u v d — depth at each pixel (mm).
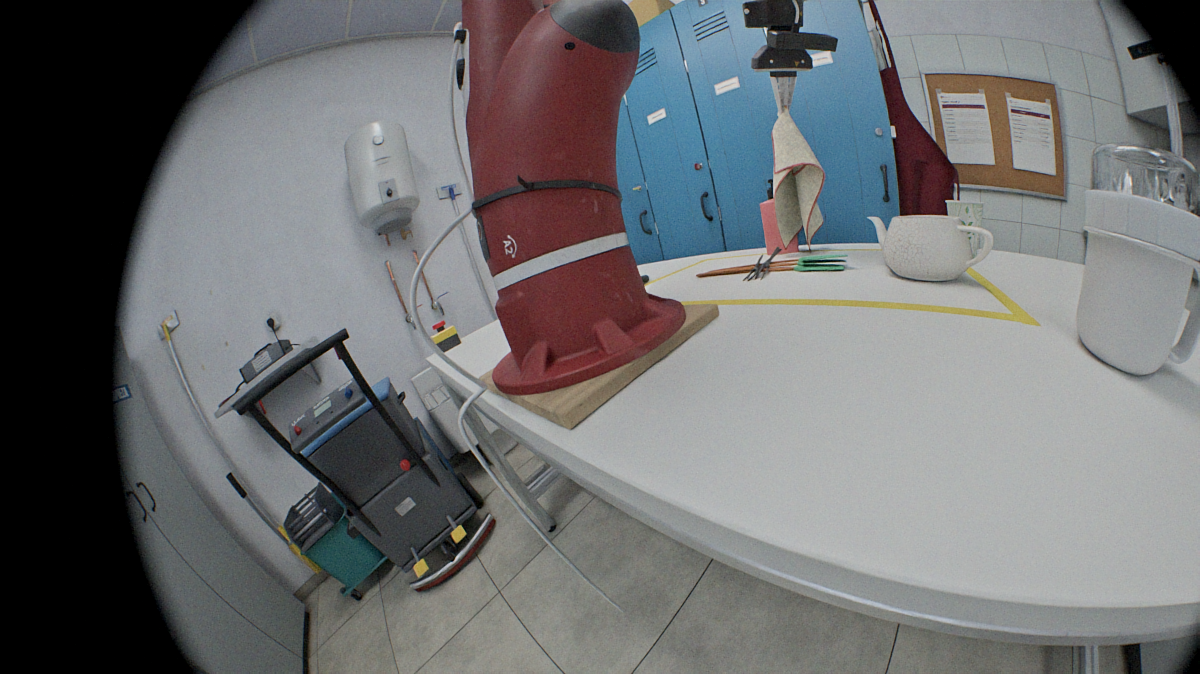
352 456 612
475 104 135
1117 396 62
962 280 278
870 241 721
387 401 733
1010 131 461
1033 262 322
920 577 61
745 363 204
